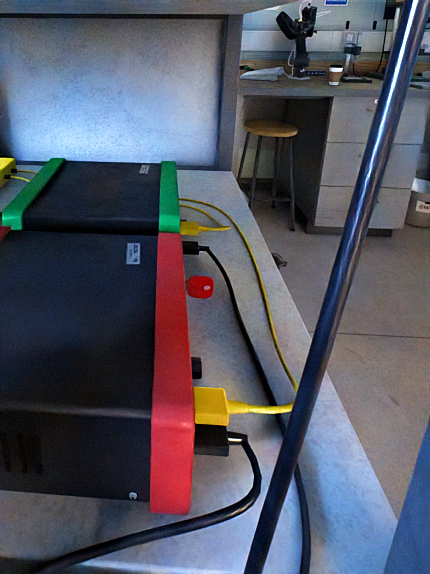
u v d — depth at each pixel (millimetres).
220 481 211
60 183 438
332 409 252
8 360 202
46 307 241
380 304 1540
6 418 179
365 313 1489
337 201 1929
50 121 716
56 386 187
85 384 188
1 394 183
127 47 668
